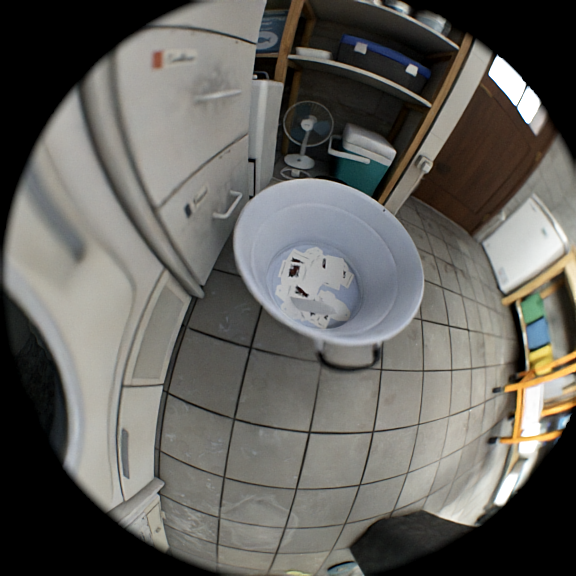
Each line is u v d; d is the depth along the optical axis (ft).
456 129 1.636
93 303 0.350
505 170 1.597
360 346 1.599
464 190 2.717
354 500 0.784
